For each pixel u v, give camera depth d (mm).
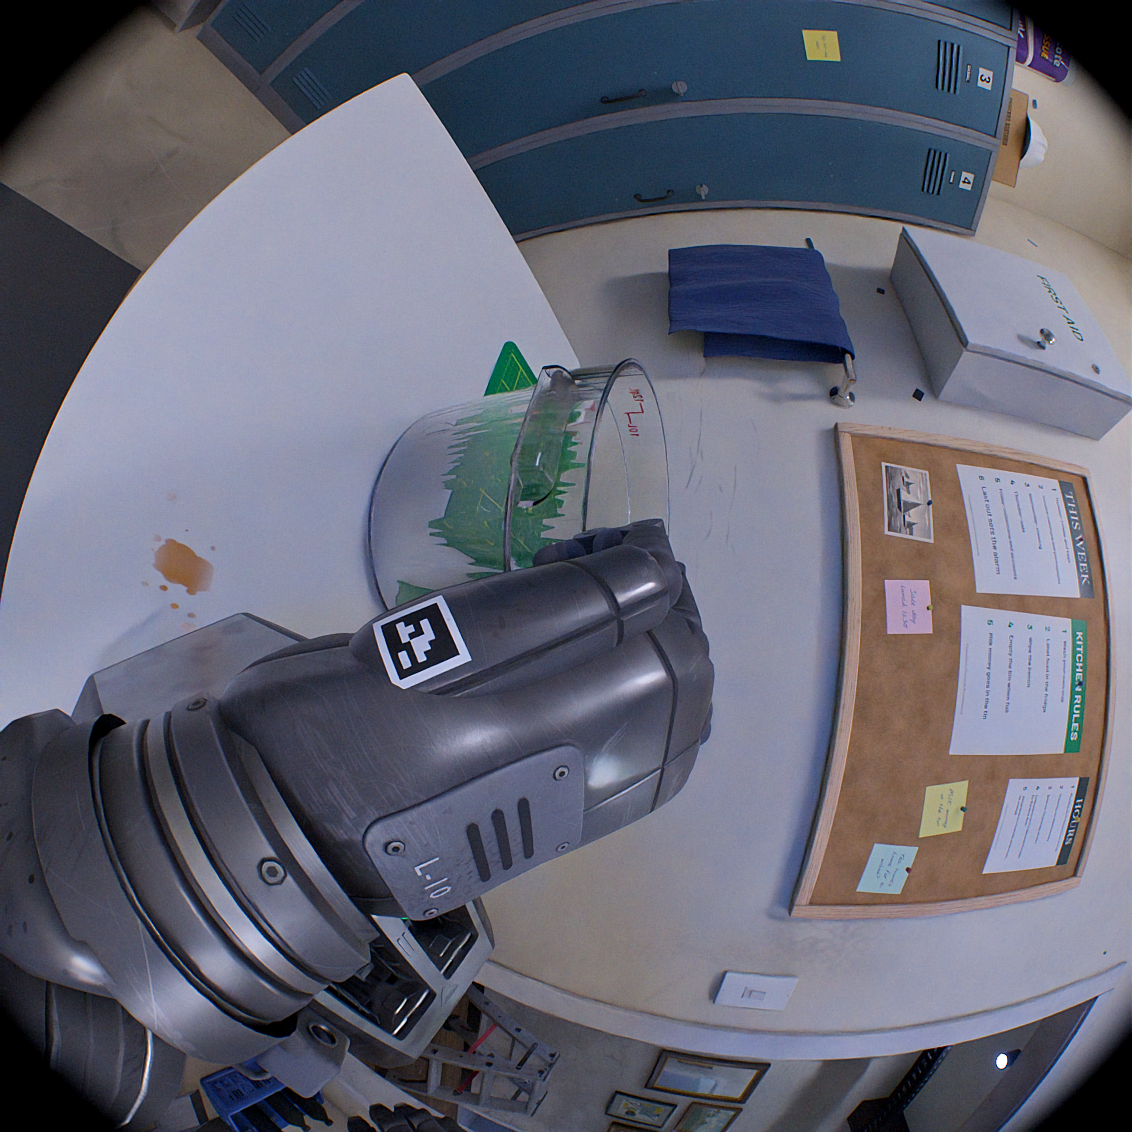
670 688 78
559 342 632
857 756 414
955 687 381
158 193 285
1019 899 221
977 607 390
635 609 76
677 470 617
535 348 558
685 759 93
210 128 286
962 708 368
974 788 328
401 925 128
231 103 280
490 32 314
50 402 264
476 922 187
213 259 138
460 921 191
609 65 400
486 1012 1270
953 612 406
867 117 339
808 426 558
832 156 482
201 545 183
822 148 473
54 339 228
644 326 720
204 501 182
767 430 581
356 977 143
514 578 73
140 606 145
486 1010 1286
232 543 205
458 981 164
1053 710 295
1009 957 189
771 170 586
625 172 697
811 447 549
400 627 62
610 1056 1280
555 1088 1247
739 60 324
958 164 316
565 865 514
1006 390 377
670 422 643
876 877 348
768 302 542
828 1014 294
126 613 136
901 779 380
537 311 548
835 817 401
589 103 508
